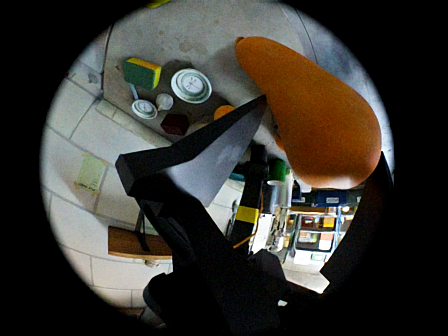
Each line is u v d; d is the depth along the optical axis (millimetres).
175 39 123
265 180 708
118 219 359
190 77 204
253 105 52
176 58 166
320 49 347
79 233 200
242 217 269
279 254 1749
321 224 2045
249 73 58
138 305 249
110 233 269
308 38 323
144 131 448
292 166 58
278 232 427
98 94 280
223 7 61
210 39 123
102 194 322
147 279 372
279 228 448
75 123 220
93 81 219
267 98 57
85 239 214
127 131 414
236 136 55
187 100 257
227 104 270
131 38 101
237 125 50
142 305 266
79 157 249
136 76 180
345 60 274
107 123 339
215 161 54
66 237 139
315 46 350
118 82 221
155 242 393
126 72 165
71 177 217
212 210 790
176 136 492
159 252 323
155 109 312
